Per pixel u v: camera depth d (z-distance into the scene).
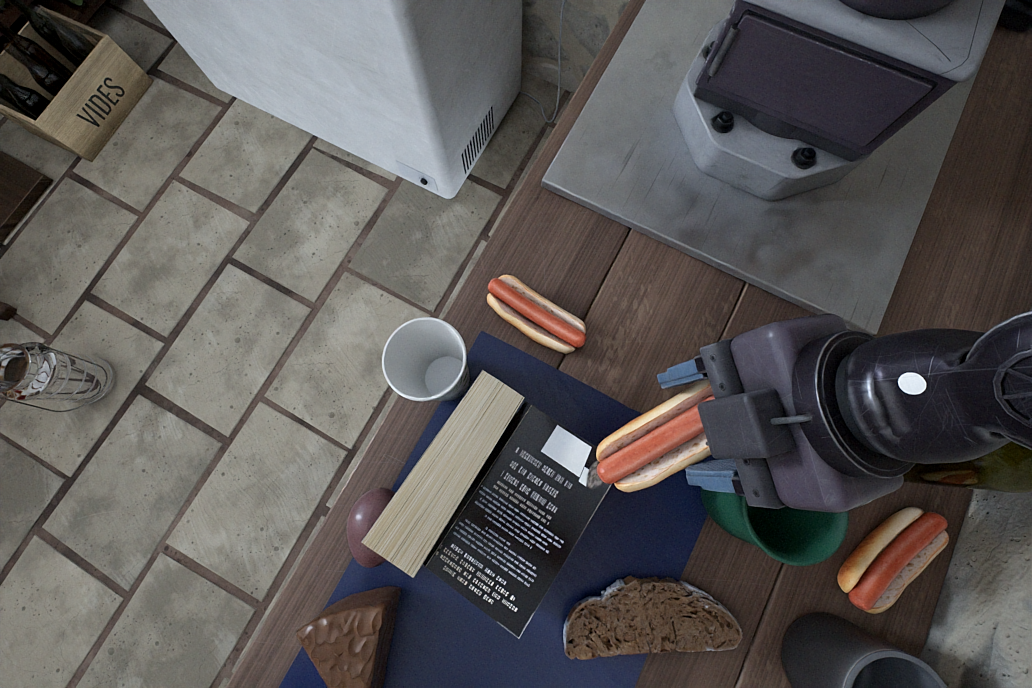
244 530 1.289
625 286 0.510
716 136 0.479
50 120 1.409
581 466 0.377
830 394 0.187
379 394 1.362
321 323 1.417
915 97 0.375
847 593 0.437
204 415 1.365
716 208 0.510
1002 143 0.535
